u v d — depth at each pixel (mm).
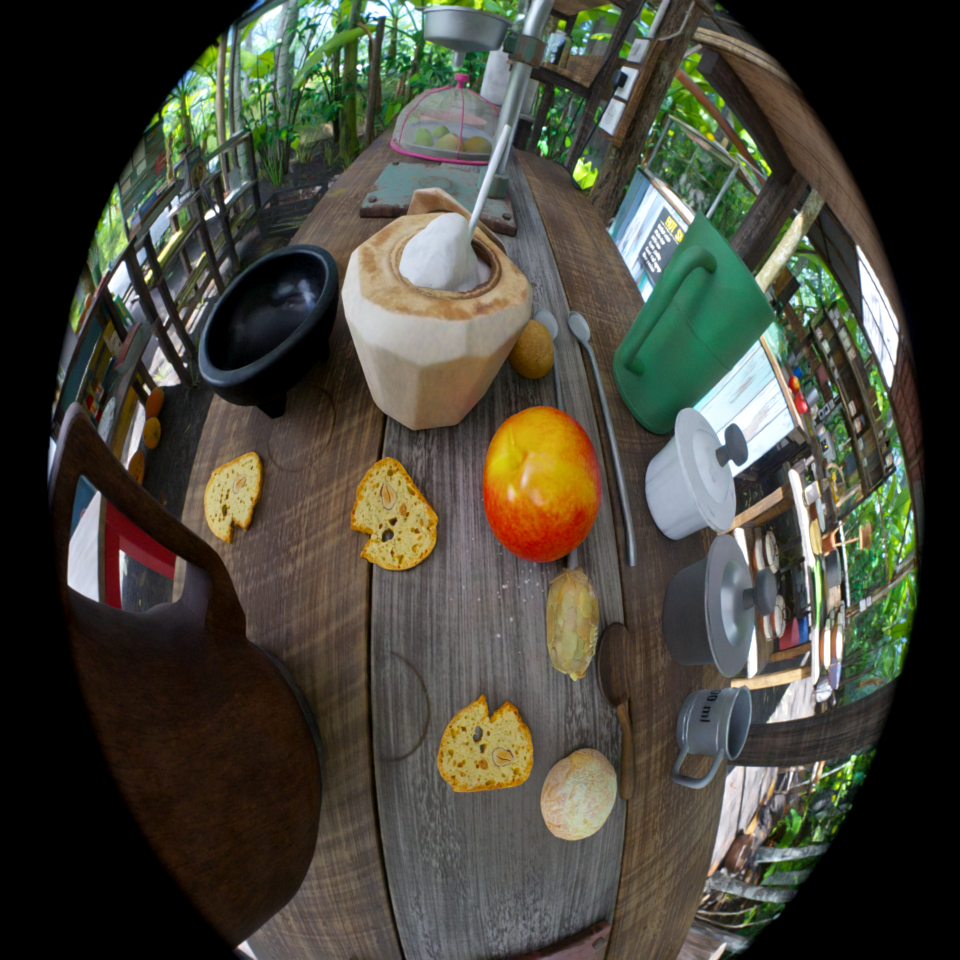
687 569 200
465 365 145
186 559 56
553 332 276
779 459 1046
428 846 116
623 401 276
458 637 169
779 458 1046
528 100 796
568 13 317
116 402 329
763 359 857
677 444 187
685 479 178
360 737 133
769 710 1143
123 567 467
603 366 286
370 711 149
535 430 143
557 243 365
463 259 139
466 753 142
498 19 110
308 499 170
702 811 147
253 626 133
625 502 221
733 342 155
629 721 158
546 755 154
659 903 101
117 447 470
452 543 187
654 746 168
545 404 244
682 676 193
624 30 189
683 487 190
